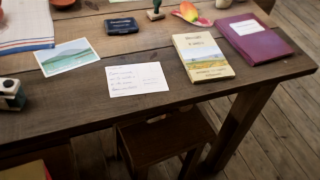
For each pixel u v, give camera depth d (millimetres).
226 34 849
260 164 1439
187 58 758
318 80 1904
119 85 687
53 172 845
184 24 883
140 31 837
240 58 801
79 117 615
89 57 741
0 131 574
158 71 732
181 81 718
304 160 1481
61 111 621
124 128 972
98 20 852
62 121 604
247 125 1072
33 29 792
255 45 820
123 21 834
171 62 761
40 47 744
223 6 953
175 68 748
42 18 829
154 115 1037
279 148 1514
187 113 1042
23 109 615
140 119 1003
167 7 937
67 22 830
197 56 767
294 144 1541
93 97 656
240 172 1398
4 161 852
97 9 889
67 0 891
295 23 2342
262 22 904
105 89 675
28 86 658
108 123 638
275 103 1731
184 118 1025
